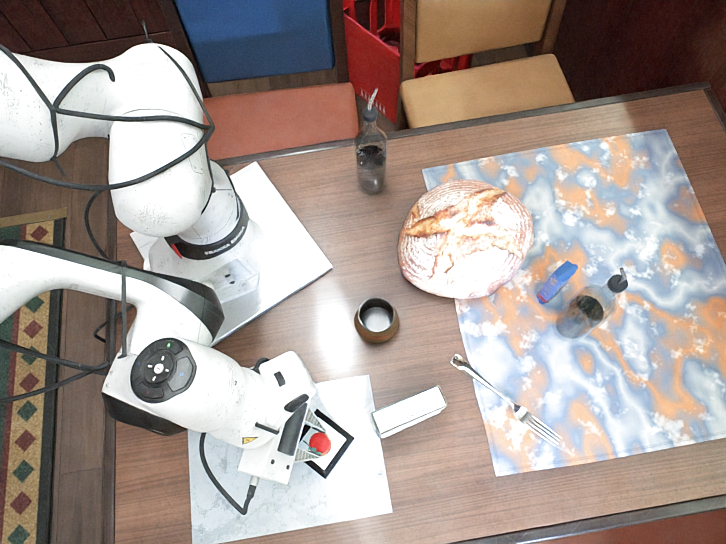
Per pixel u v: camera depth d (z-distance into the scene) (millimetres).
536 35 1439
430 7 1306
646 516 804
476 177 1031
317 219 1011
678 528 1041
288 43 1367
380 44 1703
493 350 905
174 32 1308
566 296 935
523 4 1349
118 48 2053
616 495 816
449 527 809
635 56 1443
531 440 850
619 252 962
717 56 1155
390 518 817
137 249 1003
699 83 1092
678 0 1245
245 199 1018
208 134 661
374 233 996
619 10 1481
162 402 530
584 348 900
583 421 857
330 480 839
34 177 530
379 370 901
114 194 606
